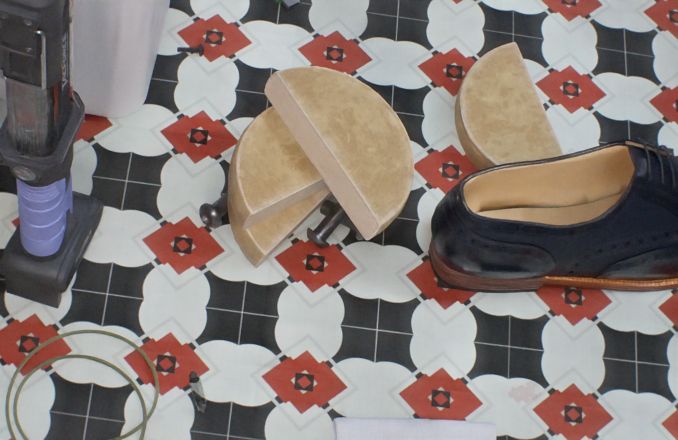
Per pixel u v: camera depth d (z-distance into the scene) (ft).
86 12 3.603
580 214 3.959
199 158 3.967
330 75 3.782
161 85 4.073
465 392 3.713
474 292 3.864
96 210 3.749
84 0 3.564
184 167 3.947
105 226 3.825
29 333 3.642
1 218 3.797
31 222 3.451
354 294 3.816
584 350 3.817
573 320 3.859
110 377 3.611
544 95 4.224
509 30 4.331
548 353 3.799
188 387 3.624
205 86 4.089
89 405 3.565
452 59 4.248
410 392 3.694
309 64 4.173
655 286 3.903
